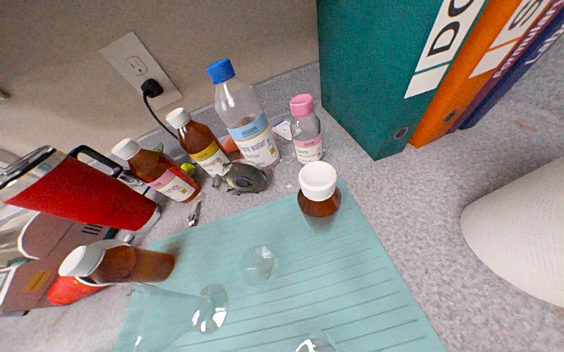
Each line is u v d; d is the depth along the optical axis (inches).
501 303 4.36
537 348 3.66
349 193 8.32
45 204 6.44
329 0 7.50
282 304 6.06
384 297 5.28
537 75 7.43
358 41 6.72
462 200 6.49
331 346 4.88
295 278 6.54
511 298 4.35
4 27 7.41
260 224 8.71
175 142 15.42
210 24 9.72
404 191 7.57
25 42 8.04
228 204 10.44
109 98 11.47
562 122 7.11
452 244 5.67
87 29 8.38
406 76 5.12
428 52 4.53
